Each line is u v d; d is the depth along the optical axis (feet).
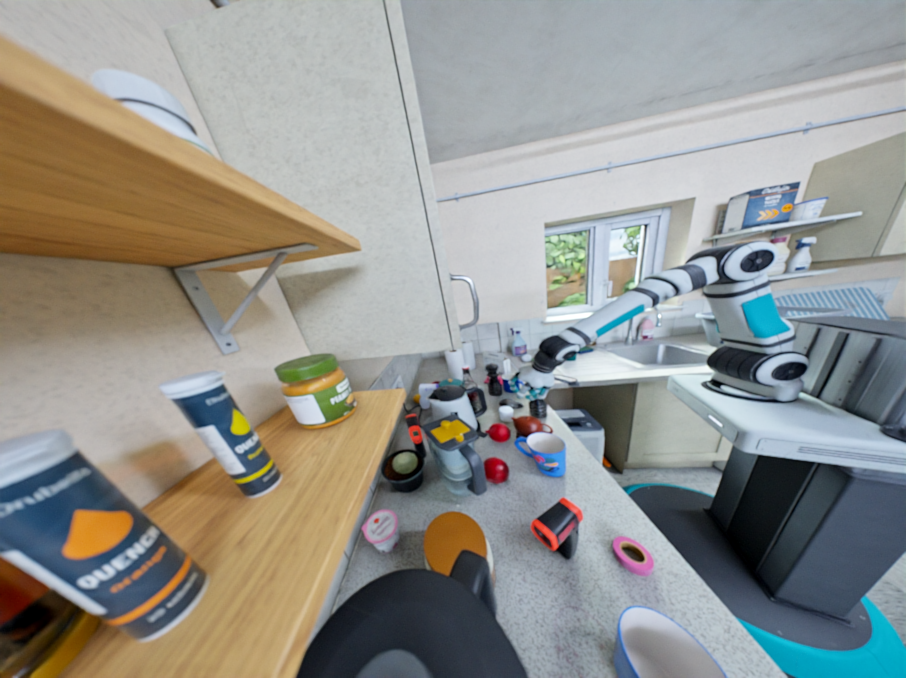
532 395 2.279
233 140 1.079
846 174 3.440
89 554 0.307
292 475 0.685
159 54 0.923
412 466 1.891
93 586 0.312
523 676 0.382
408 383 3.841
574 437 2.296
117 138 0.254
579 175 4.058
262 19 0.911
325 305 1.358
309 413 0.882
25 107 0.208
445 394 2.401
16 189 0.312
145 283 0.748
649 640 0.936
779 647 1.889
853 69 3.270
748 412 1.663
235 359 0.999
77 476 0.308
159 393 0.731
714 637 0.983
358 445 0.785
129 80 0.449
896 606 2.388
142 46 0.868
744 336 1.715
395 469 1.925
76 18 0.703
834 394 1.632
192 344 0.848
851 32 2.668
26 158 0.264
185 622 0.379
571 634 1.045
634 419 3.771
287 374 0.832
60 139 0.245
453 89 2.694
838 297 4.233
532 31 2.182
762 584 2.217
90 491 0.315
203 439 0.542
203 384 0.515
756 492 2.248
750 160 3.769
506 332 5.277
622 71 2.768
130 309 0.701
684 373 3.268
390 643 0.432
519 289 4.908
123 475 0.627
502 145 3.922
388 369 2.945
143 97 0.461
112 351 0.649
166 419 0.736
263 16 0.907
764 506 2.172
